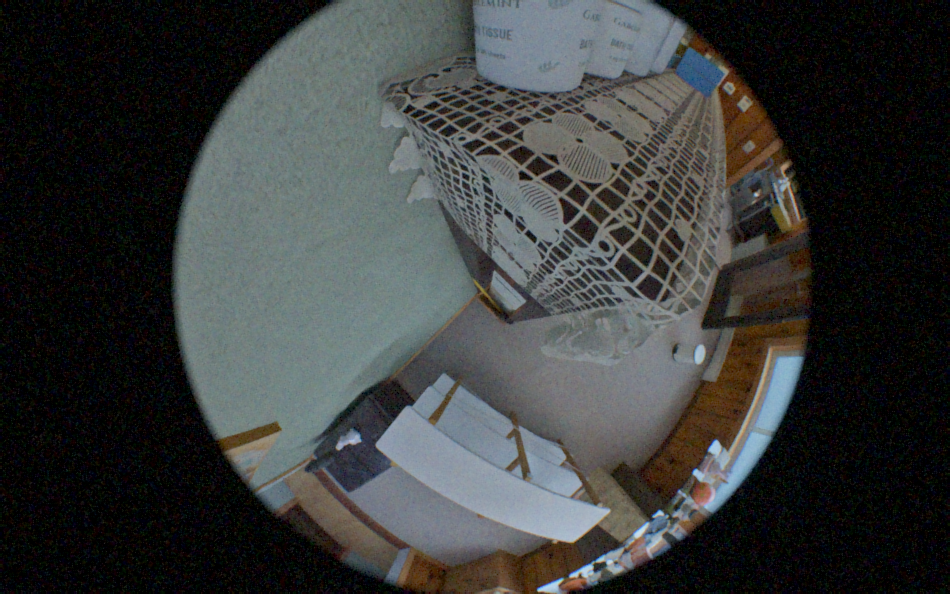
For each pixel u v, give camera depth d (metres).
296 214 0.163
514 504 0.547
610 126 0.124
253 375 0.202
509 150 0.106
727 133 0.671
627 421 1.258
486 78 0.132
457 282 0.898
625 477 0.980
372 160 0.204
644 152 0.117
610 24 0.078
